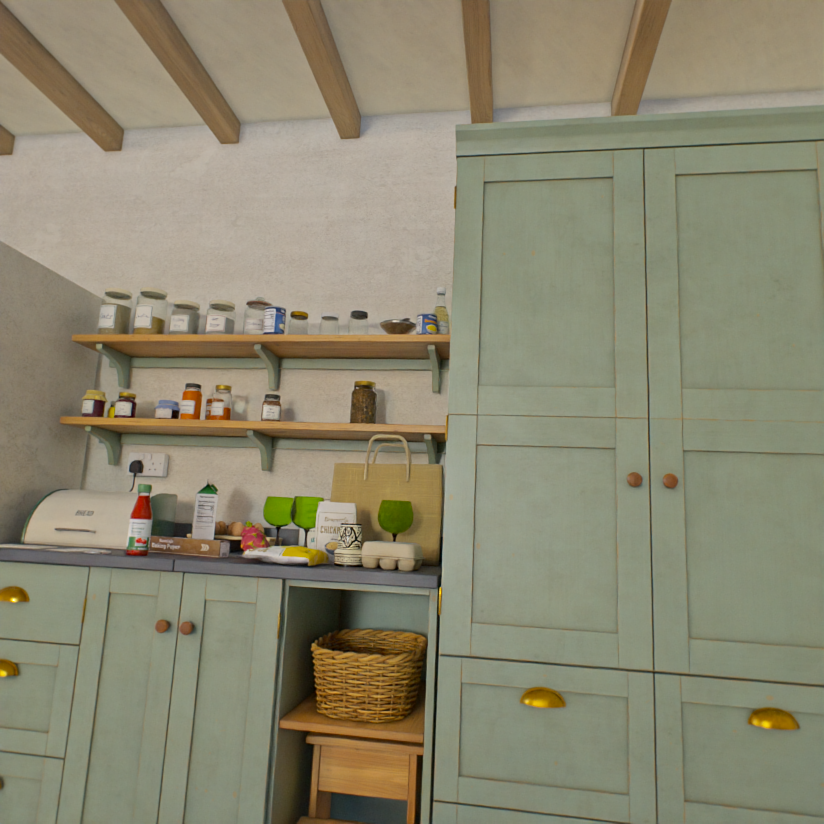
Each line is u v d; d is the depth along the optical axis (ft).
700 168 5.393
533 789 4.731
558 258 5.471
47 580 5.765
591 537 5.014
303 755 5.976
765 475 4.897
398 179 8.131
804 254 5.154
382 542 5.566
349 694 5.374
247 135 8.605
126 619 5.609
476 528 5.166
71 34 7.185
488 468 5.239
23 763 5.492
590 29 6.749
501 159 5.695
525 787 4.741
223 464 7.799
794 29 6.617
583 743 4.757
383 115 8.334
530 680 4.871
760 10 6.401
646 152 5.493
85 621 5.637
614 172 5.506
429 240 7.911
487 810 4.753
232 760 5.246
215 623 5.477
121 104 8.381
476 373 5.373
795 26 6.578
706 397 5.046
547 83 7.595
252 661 5.342
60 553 5.716
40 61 7.330
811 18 6.468
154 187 8.687
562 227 5.516
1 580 5.836
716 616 4.772
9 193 9.051
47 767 5.452
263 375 7.931
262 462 7.537
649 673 4.751
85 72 7.800
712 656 4.705
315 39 6.642
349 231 8.105
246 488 7.697
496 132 5.642
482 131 5.653
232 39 7.141
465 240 5.607
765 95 7.573
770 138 5.331
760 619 4.722
